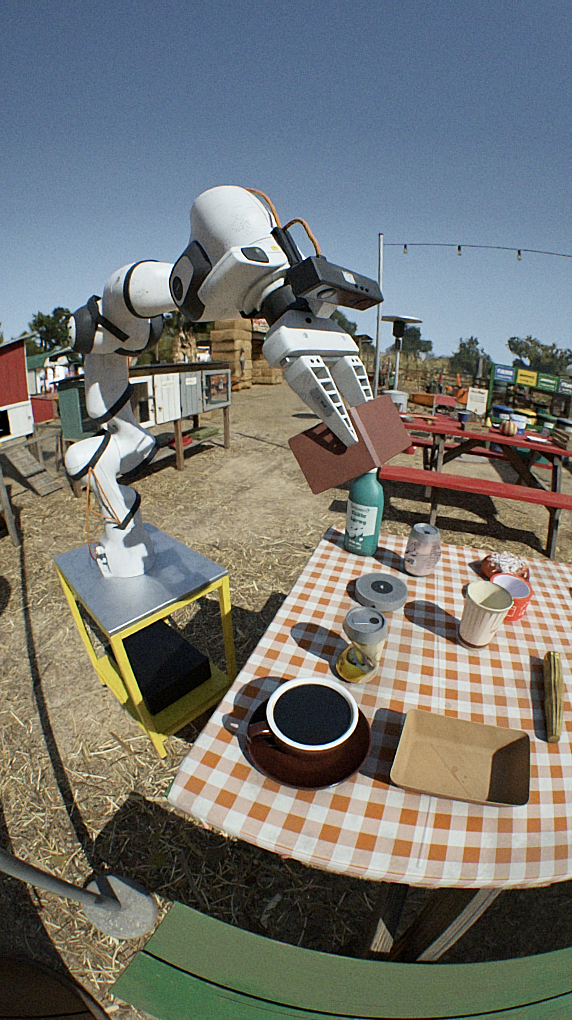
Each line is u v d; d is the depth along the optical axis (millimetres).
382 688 462
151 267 483
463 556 800
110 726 1077
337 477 343
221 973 207
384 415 350
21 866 258
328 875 640
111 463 808
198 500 3099
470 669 480
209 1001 147
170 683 1031
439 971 175
